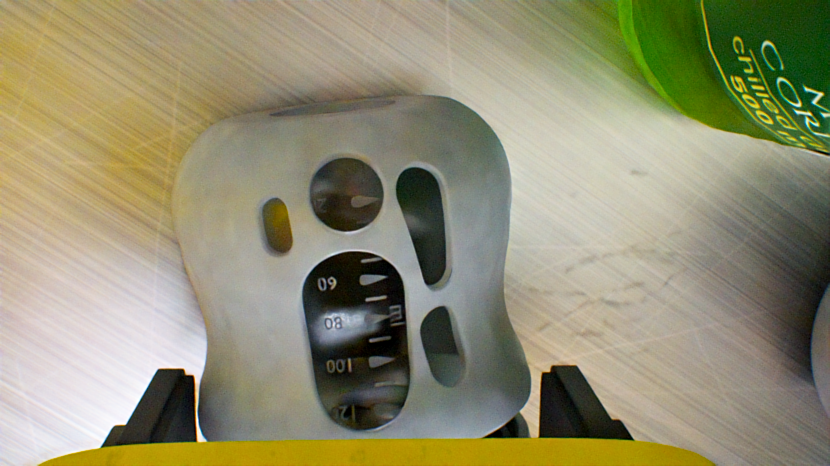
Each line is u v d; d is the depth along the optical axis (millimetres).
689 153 247
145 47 229
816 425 265
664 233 250
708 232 252
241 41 231
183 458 133
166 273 239
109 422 245
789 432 265
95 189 234
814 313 259
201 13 229
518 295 250
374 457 133
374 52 235
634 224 249
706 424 262
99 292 238
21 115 229
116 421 245
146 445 137
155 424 176
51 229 234
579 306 252
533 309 251
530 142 242
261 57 232
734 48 173
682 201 249
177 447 136
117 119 231
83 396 243
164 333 242
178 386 197
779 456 266
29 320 238
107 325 240
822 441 266
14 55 226
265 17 230
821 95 151
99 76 229
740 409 262
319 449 136
